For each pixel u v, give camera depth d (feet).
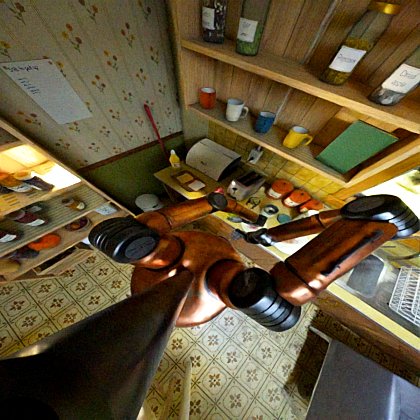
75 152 3.106
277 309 0.843
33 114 2.315
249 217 2.146
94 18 2.017
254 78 2.369
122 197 5.120
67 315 4.373
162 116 3.790
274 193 3.525
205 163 3.716
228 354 4.289
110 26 2.158
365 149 1.810
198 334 4.451
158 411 3.626
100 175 3.907
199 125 3.991
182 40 1.945
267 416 3.761
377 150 1.740
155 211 1.273
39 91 2.178
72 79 2.305
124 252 0.951
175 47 2.774
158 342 0.232
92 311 4.478
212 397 3.832
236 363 4.208
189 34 1.973
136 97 3.075
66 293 4.639
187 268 1.458
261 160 3.645
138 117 3.412
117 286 4.871
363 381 2.920
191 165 4.015
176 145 4.924
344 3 1.442
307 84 1.552
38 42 1.880
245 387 3.983
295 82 1.595
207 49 1.852
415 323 2.585
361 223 0.894
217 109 2.810
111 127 3.196
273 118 2.275
